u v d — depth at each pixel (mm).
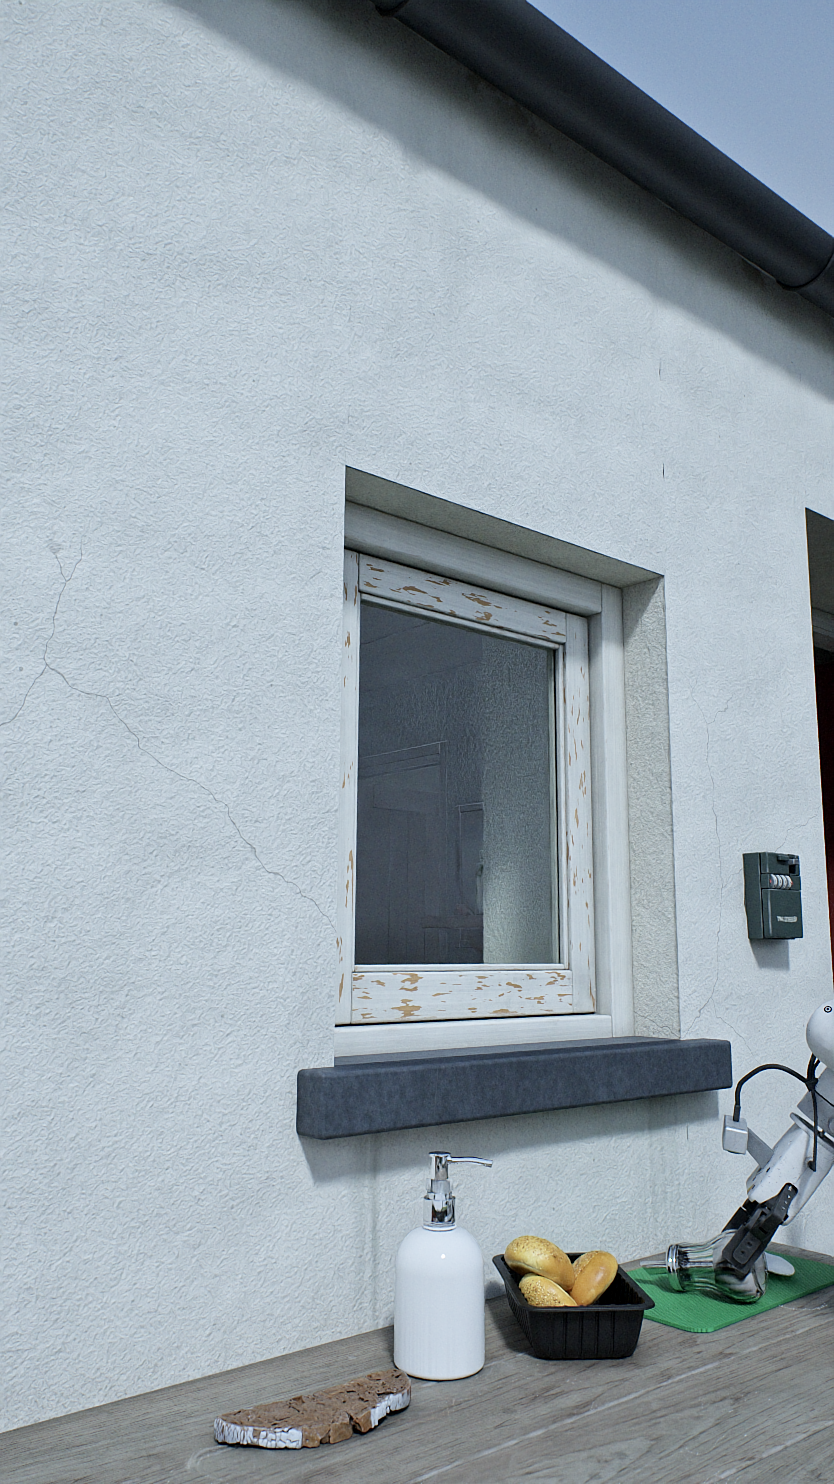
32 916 985
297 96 1318
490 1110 1244
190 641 1126
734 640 1761
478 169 1514
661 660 1660
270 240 1261
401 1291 1049
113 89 1155
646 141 1596
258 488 1206
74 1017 999
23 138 1081
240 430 1204
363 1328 1149
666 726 1639
